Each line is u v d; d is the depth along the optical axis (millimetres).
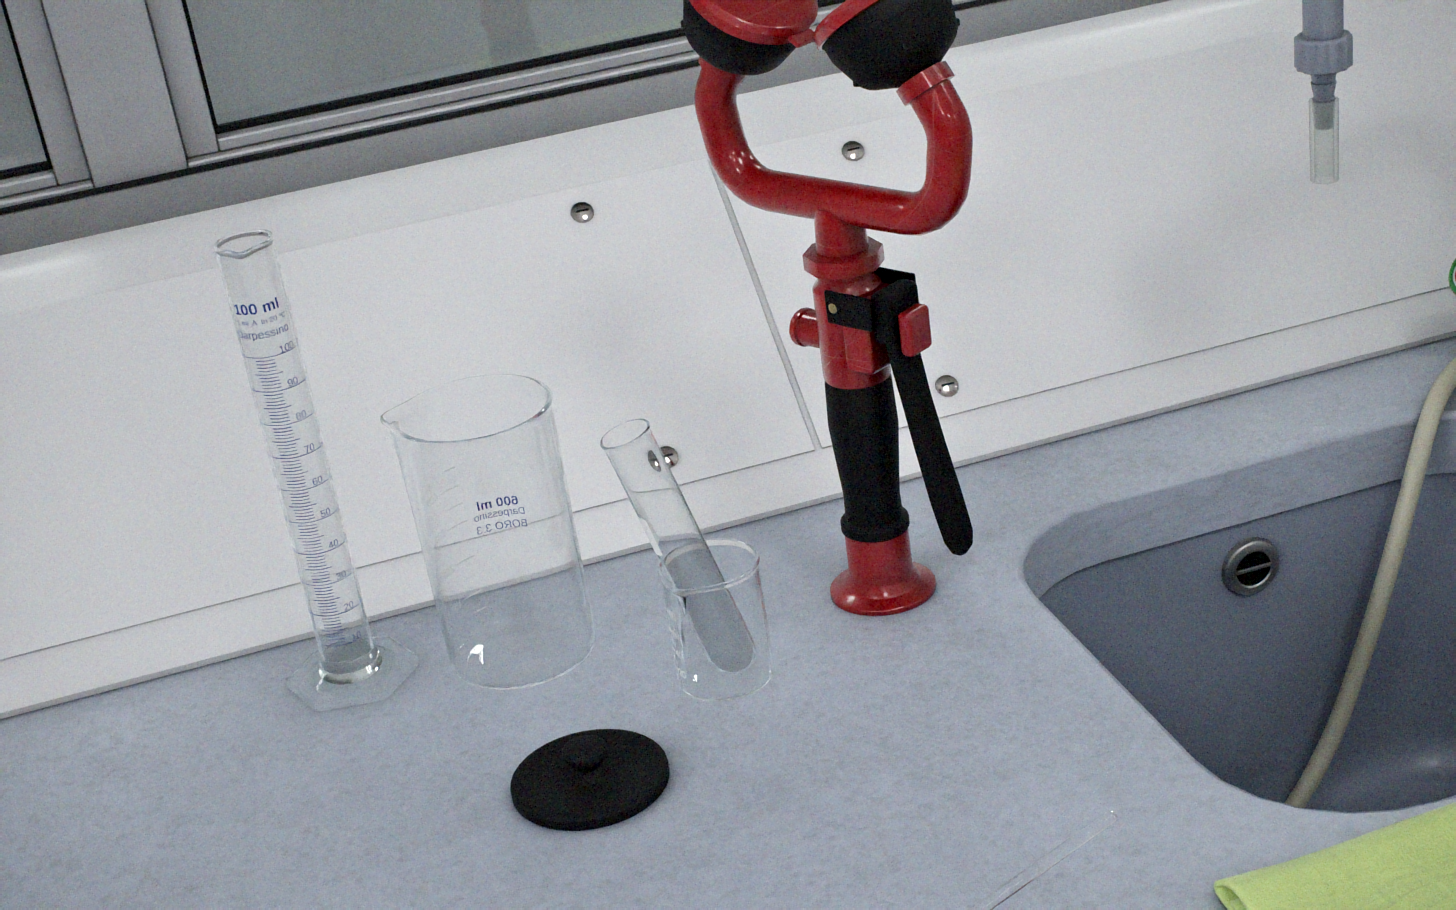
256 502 1204
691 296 1286
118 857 1009
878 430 1082
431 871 965
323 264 1269
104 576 1177
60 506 1191
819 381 1271
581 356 1262
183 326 1243
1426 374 1291
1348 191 1366
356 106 1390
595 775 1001
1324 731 1283
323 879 971
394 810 1014
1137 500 1207
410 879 961
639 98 1422
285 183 1373
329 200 1300
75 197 1337
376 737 1076
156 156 1347
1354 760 1325
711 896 920
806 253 1057
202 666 1167
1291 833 906
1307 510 1251
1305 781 1283
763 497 1238
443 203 1296
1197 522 1226
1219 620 1260
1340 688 1277
